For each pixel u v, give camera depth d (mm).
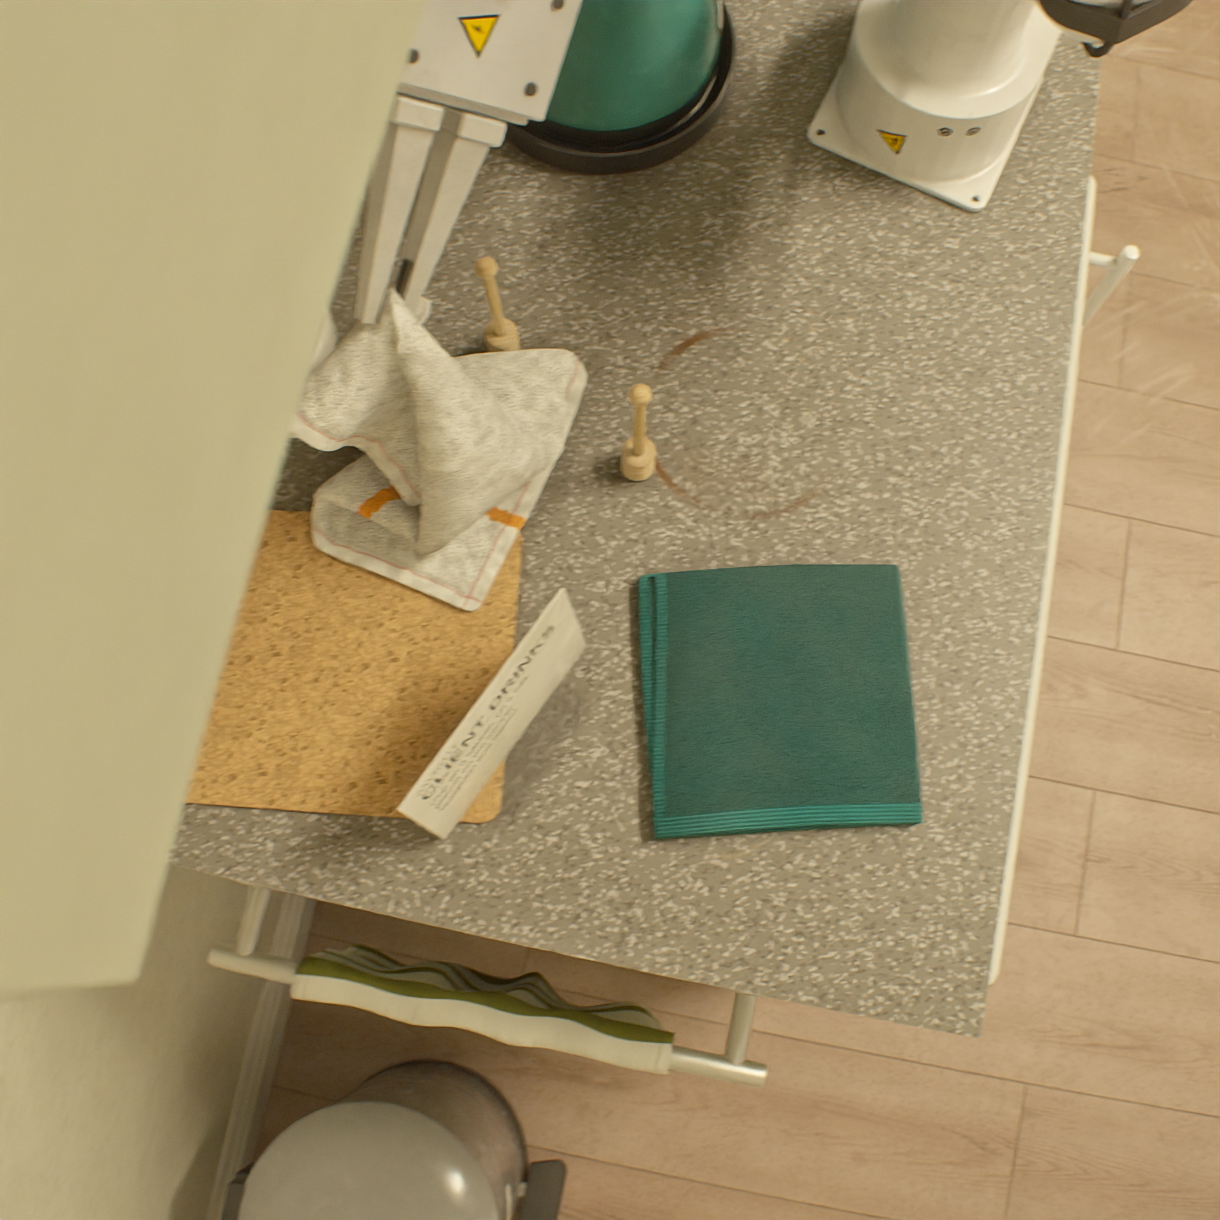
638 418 685
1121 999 1565
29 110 103
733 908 701
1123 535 1718
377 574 743
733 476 764
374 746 718
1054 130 829
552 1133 1517
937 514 760
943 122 749
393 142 535
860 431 773
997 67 738
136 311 132
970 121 747
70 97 109
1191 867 1607
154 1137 1165
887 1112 1528
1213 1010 1562
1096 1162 1515
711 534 755
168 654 160
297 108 164
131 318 131
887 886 705
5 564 116
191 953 1182
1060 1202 1503
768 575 738
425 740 719
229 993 1329
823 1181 1507
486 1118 1344
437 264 797
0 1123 835
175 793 172
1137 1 543
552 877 704
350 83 182
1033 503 763
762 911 701
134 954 167
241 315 161
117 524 138
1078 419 1759
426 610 738
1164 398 1770
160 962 1102
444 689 726
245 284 160
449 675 729
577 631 699
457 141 553
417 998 799
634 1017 839
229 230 151
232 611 181
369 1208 1113
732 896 703
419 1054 1538
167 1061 1166
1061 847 1611
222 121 142
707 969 693
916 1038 1551
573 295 793
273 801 709
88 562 133
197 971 1209
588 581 747
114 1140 1060
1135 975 1572
